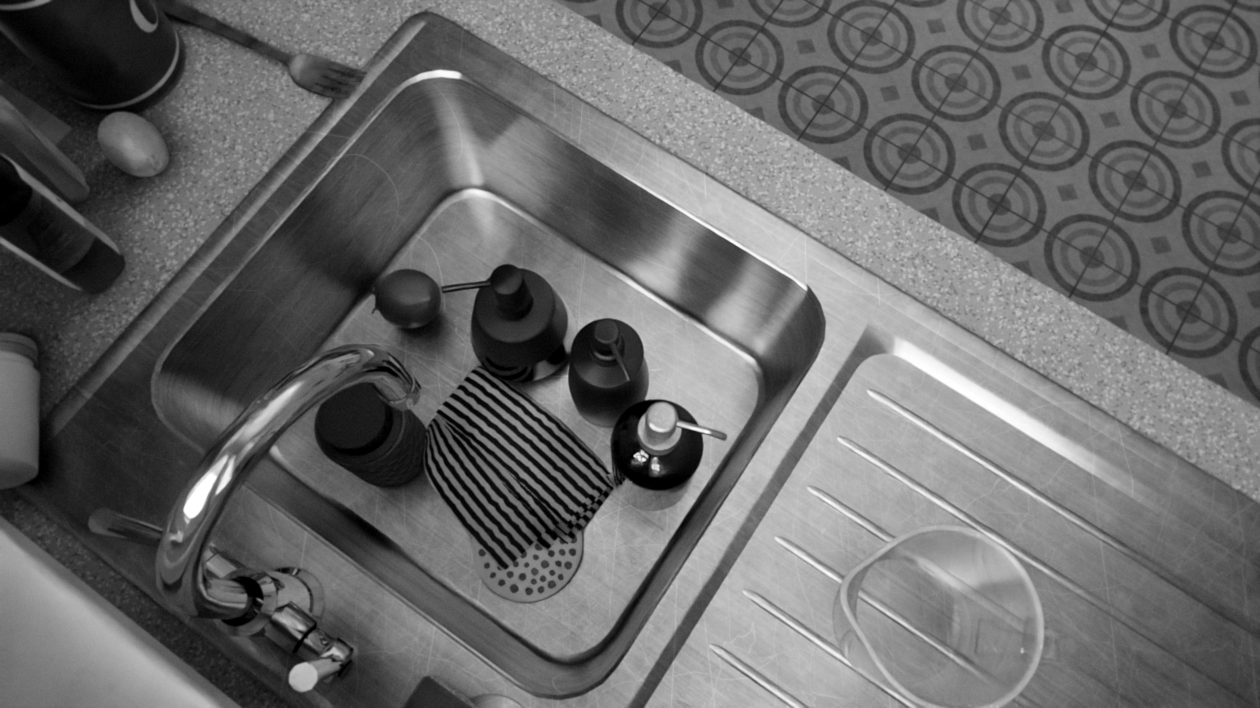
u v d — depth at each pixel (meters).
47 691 0.415
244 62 0.754
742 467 0.653
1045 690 0.611
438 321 0.865
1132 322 1.654
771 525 0.643
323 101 0.743
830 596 0.629
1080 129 1.778
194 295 0.686
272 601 0.543
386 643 0.610
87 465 0.645
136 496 0.639
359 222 0.800
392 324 0.832
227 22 0.766
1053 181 1.742
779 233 0.706
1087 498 0.652
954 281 0.699
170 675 0.418
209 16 0.767
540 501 0.792
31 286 0.690
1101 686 0.612
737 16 1.852
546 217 0.882
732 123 0.740
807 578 0.632
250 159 0.725
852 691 0.610
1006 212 1.720
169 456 0.648
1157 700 0.610
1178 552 0.640
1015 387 0.670
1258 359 1.634
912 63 1.821
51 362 0.671
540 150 0.775
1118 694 0.611
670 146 0.733
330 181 0.733
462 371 0.850
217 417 0.748
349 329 0.861
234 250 0.698
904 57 1.826
